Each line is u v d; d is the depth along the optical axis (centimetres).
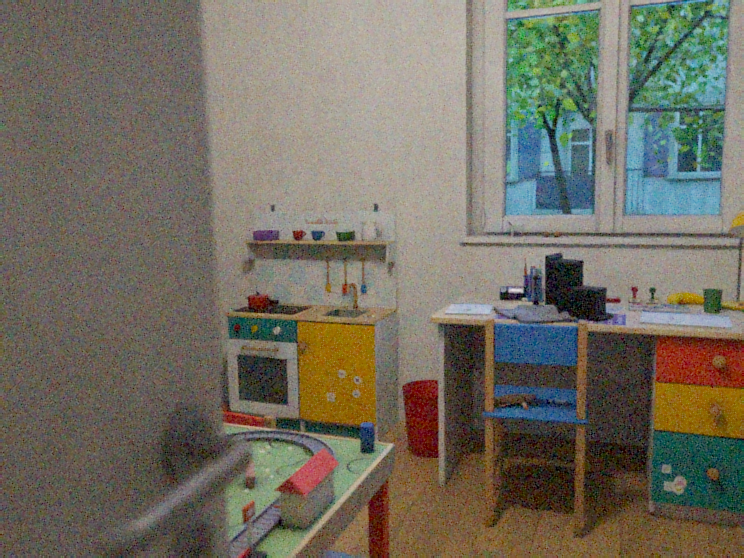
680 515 248.7
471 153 340.2
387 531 199.2
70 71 37.7
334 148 352.8
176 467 46.9
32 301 35.6
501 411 240.6
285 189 366.0
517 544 233.4
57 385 37.3
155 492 45.9
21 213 34.7
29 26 34.9
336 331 327.4
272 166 366.9
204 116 50.4
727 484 237.8
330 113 351.0
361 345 323.7
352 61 343.1
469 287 337.2
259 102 364.6
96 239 39.9
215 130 376.5
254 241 360.7
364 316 328.2
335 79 347.6
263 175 369.6
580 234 326.6
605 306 254.1
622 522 247.0
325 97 350.8
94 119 39.5
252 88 365.0
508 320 255.2
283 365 371.9
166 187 46.2
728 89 295.8
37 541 36.3
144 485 44.8
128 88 42.3
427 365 350.5
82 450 39.3
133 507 43.7
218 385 53.2
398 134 339.7
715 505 240.2
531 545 232.8
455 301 298.7
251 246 368.7
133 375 43.4
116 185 41.5
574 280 255.8
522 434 335.2
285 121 360.7
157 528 36.3
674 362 238.7
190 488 39.8
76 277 38.5
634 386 315.6
